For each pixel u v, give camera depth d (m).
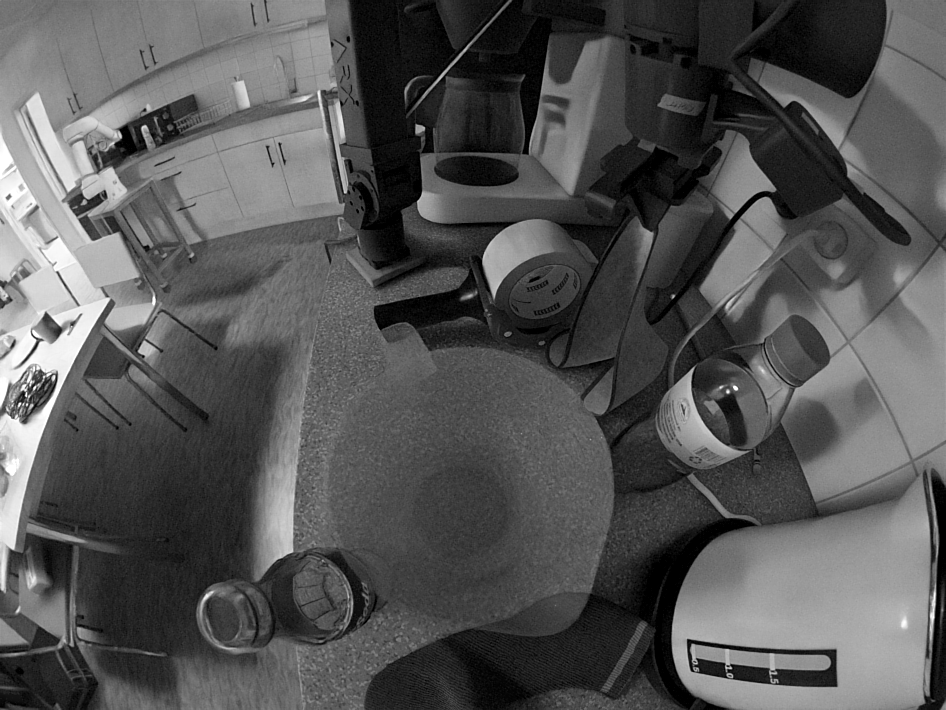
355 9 0.148
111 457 0.954
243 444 1.113
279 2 0.971
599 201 0.136
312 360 0.313
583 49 0.288
